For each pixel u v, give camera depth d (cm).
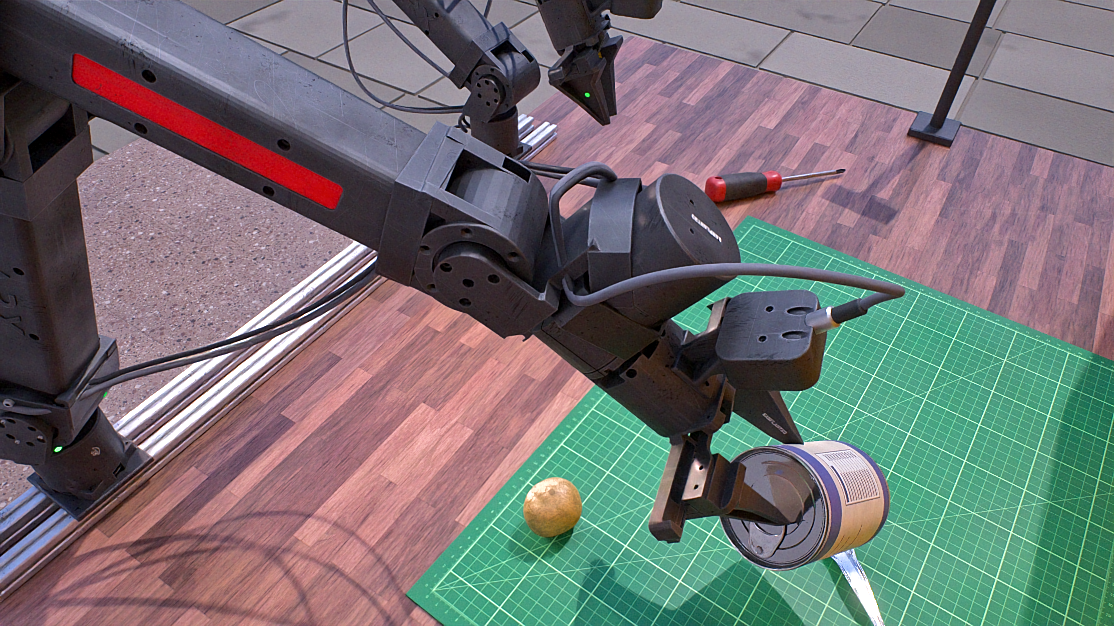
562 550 59.6
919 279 83.8
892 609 56.5
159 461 64.6
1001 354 75.3
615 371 41.5
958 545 60.3
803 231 89.7
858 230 90.0
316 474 64.8
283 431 68.0
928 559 59.4
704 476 39.8
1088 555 59.8
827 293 81.5
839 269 84.4
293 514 62.0
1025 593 57.5
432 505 62.7
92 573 58.1
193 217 214.7
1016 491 63.9
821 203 93.8
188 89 31.8
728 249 36.9
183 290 192.8
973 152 102.6
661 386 40.5
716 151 102.1
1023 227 90.7
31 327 45.2
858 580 56.7
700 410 41.4
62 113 38.2
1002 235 89.6
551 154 101.2
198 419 66.4
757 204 93.5
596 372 40.5
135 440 66.2
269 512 62.1
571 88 82.3
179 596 56.9
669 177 36.4
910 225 90.8
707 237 36.0
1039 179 98.1
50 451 54.5
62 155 39.1
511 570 58.4
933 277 84.0
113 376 52.9
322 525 61.3
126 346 178.6
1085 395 71.6
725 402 42.5
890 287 32.0
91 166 232.6
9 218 38.8
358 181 34.0
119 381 52.9
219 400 67.9
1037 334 77.4
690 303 36.7
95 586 57.4
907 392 71.6
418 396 71.0
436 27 86.3
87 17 30.6
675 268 31.4
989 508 62.7
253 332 52.8
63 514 59.5
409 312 79.1
